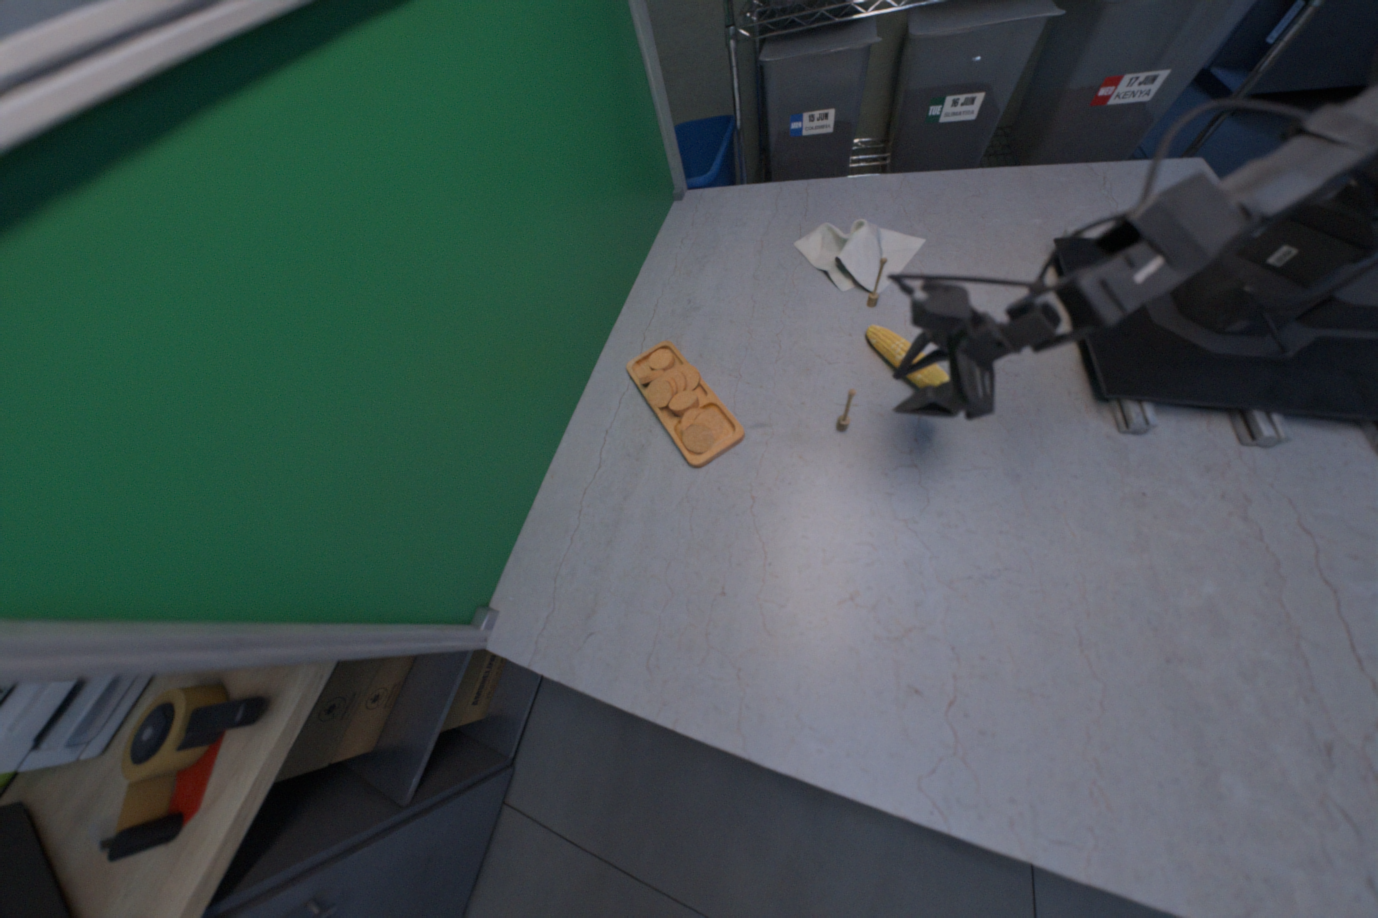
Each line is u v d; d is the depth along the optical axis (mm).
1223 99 1785
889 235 772
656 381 665
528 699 1097
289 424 320
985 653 409
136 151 220
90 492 222
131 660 229
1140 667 368
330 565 364
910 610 449
